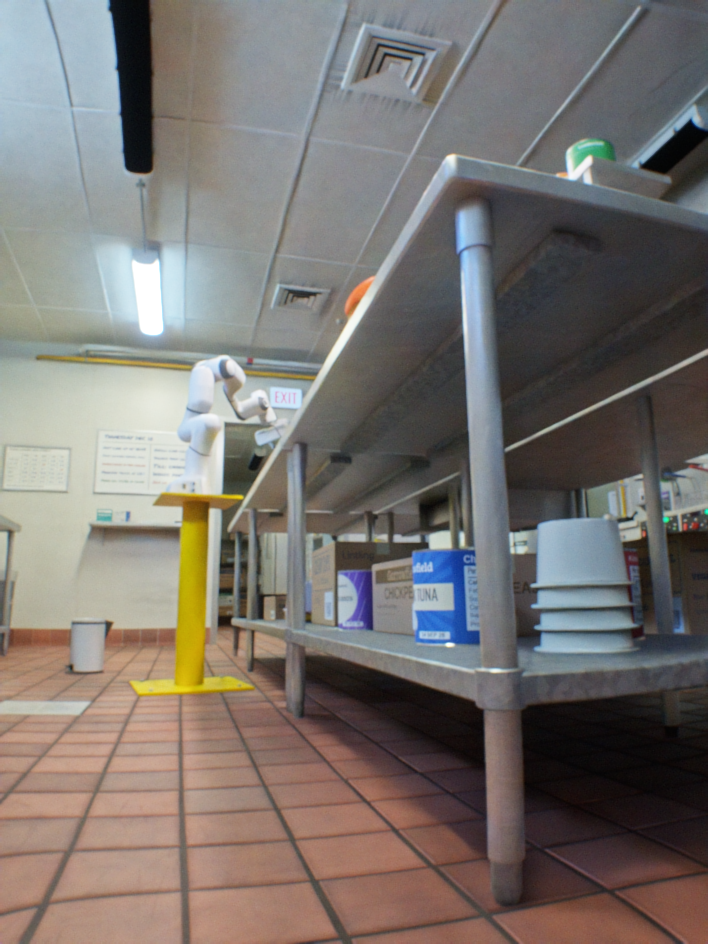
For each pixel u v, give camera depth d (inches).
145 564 226.28
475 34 105.08
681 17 101.86
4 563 213.76
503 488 29.61
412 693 94.68
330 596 89.52
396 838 35.14
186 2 97.63
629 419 72.69
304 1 98.22
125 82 108.78
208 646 212.55
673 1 99.35
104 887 27.69
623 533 184.21
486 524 29.14
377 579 70.76
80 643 126.91
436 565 46.11
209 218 159.84
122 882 28.32
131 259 177.96
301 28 103.66
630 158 137.22
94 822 36.78
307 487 107.29
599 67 111.47
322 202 154.37
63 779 46.23
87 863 30.38
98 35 103.07
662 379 59.54
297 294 199.64
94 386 234.04
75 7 98.43
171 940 23.20
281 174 143.66
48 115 120.59
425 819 38.44
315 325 222.25
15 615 211.40
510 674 27.39
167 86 115.55
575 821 36.58
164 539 229.73
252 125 127.76
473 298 31.49
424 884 28.65
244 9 99.32
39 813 37.77
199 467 110.67
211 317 215.25
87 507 224.93
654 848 31.25
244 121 126.49
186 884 28.59
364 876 29.77
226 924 24.55
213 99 119.85
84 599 218.55
